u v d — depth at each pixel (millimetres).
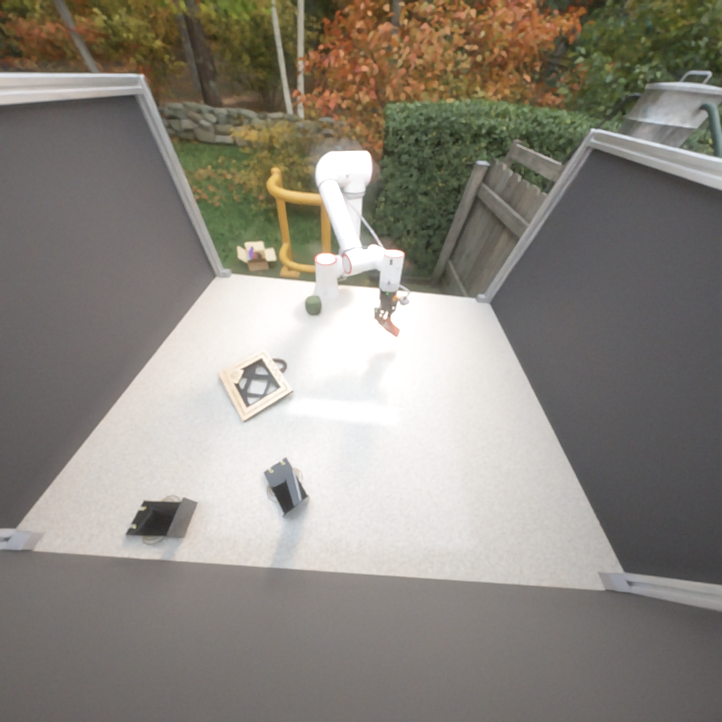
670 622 359
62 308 660
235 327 1122
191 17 7842
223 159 5836
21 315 579
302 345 1083
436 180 2270
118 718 116
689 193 587
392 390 965
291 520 663
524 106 2032
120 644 183
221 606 284
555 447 862
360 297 1350
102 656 166
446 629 264
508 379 1049
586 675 188
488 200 1956
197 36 8148
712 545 500
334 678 160
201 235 1186
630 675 193
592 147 838
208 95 9178
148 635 200
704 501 517
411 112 1959
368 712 132
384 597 382
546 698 155
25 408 603
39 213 594
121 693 132
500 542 668
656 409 611
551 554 659
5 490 580
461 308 1358
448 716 133
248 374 939
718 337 519
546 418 937
